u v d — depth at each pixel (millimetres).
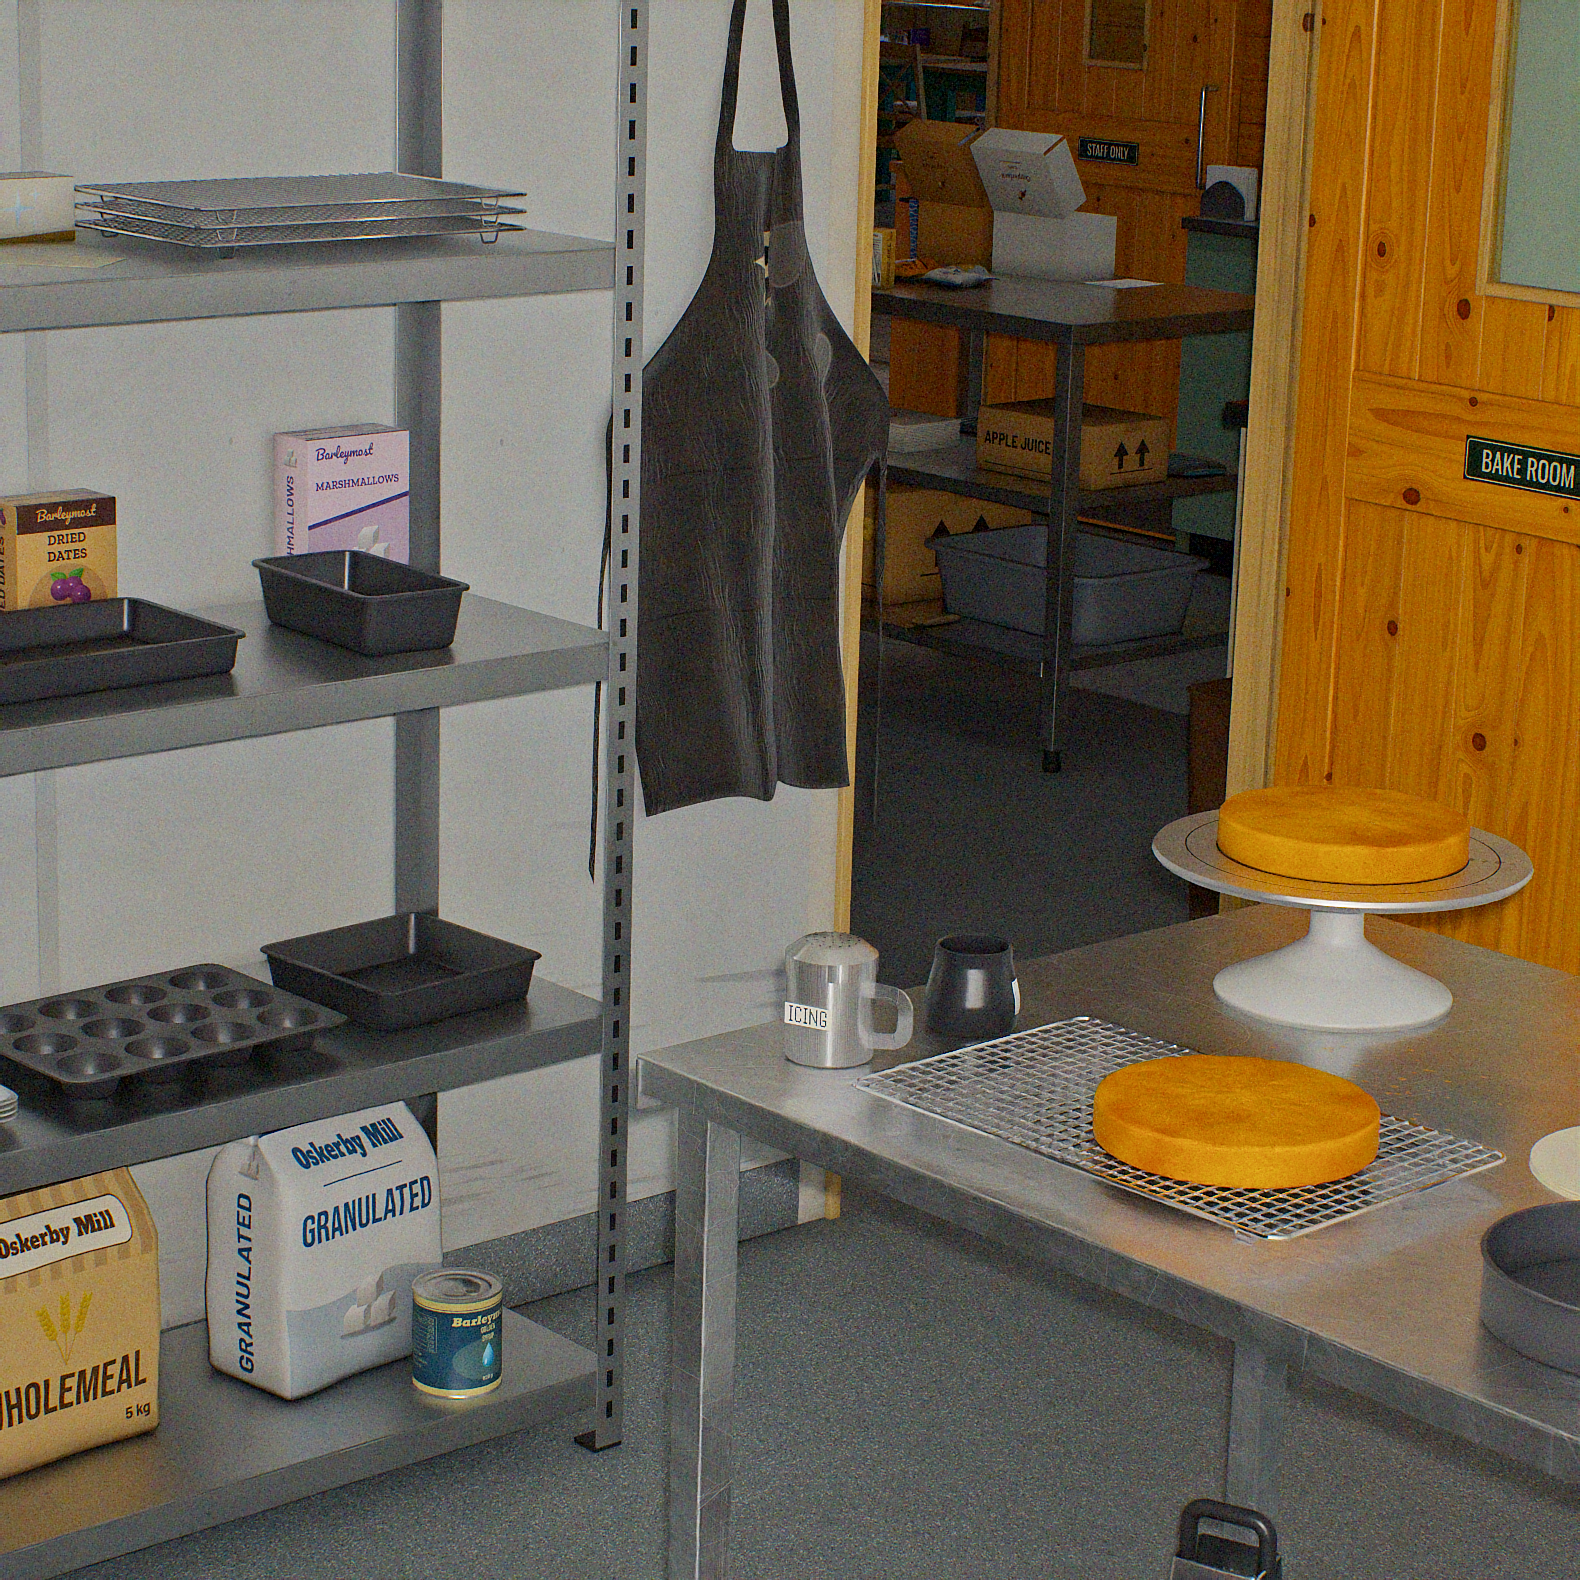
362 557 4108
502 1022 4095
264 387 4139
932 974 2896
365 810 4352
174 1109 3788
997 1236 2545
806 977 2785
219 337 4087
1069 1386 4479
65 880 4100
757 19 4496
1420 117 5035
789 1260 4849
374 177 4029
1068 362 7228
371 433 4152
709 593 4582
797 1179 4949
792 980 2799
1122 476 7465
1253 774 5478
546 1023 4096
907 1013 2789
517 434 4386
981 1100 2739
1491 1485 4242
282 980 4159
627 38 3867
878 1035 2805
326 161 4131
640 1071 2824
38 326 3484
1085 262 7919
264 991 4077
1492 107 4928
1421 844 2895
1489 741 5090
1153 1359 4567
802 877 4843
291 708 3765
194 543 4121
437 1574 3949
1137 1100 2595
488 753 4456
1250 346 9265
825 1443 4300
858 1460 4257
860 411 4672
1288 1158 2520
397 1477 4178
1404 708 5203
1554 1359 2283
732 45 4464
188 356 4066
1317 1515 4152
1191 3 9613
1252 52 9684
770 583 4589
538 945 4570
